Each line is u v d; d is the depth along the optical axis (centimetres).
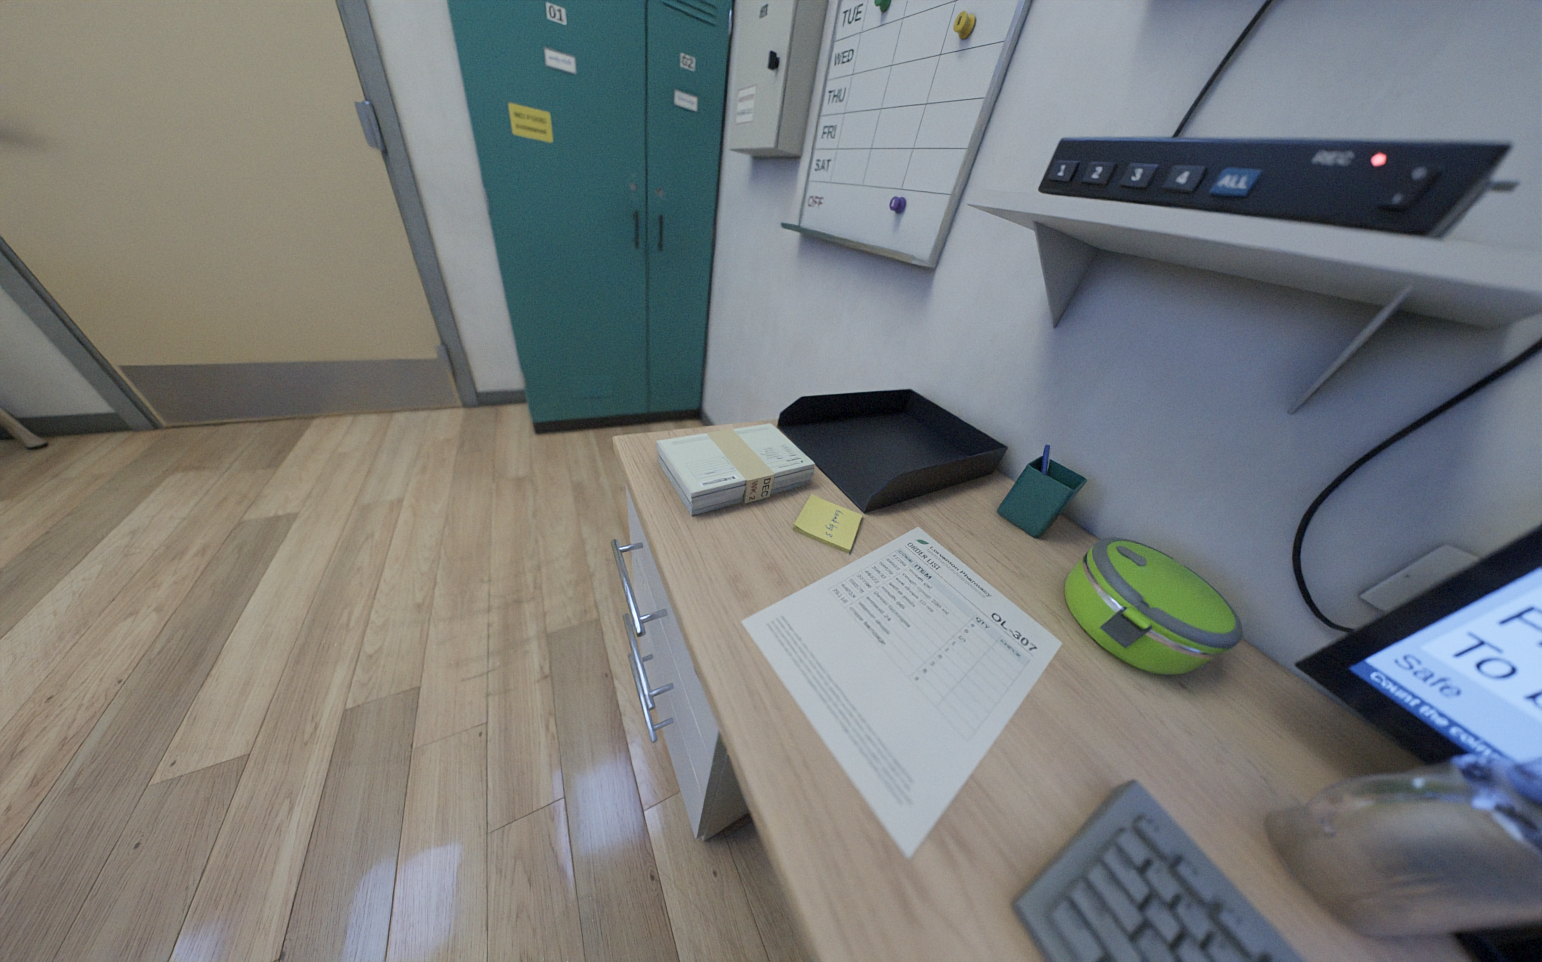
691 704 45.7
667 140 133.1
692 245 158.6
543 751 81.1
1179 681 38.7
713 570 40.1
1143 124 46.4
